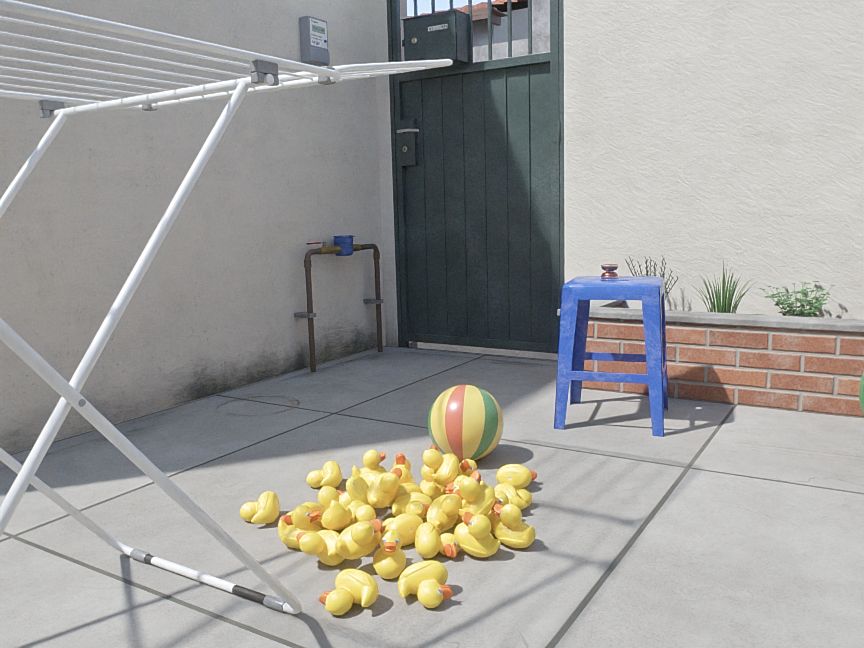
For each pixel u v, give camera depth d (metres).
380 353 3.611
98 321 2.423
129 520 1.695
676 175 2.945
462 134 3.444
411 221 3.667
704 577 1.365
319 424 2.431
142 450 2.205
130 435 2.360
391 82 3.581
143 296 2.565
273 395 2.835
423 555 1.448
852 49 2.567
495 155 3.378
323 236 3.362
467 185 3.476
